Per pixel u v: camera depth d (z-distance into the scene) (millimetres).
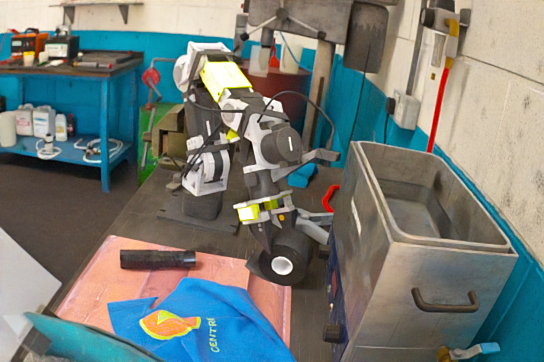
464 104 738
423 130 987
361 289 457
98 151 2831
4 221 2169
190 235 812
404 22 1212
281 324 607
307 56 2848
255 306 616
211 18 2785
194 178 821
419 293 394
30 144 2868
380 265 402
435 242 385
